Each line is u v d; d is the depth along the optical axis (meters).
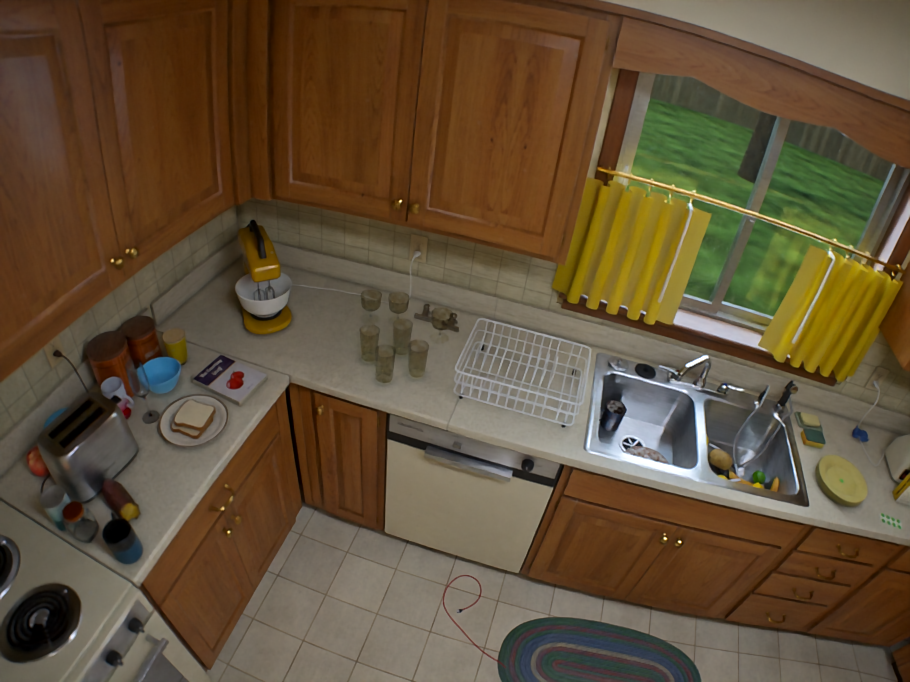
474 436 1.694
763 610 1.910
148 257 1.344
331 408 1.837
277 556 2.175
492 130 1.436
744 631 2.088
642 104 1.657
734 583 1.844
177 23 1.130
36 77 0.818
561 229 1.553
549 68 1.294
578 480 1.717
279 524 2.022
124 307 1.672
